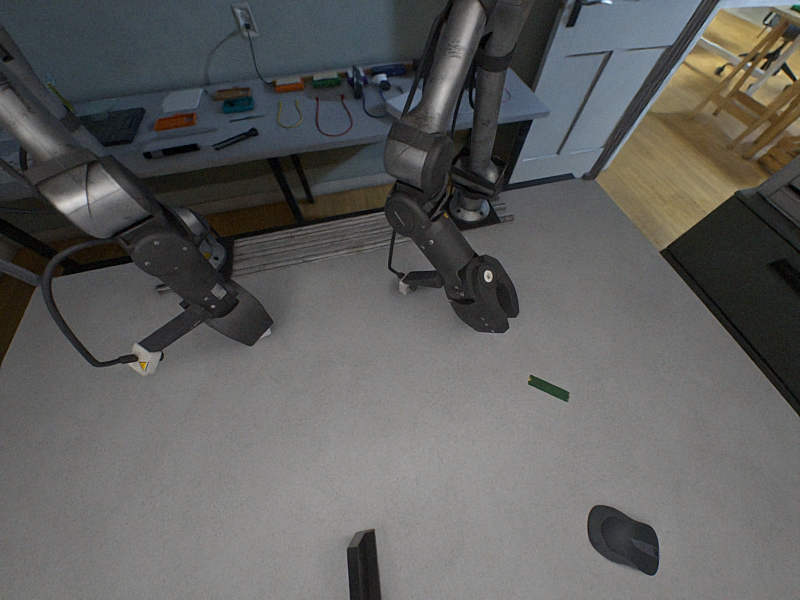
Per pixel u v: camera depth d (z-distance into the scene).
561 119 1.657
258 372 0.553
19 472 0.468
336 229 0.728
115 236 0.308
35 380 0.546
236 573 0.406
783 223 0.929
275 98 1.265
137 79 1.263
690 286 1.238
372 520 0.437
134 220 0.302
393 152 0.317
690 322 0.600
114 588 0.397
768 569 0.402
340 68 1.406
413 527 0.432
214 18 1.158
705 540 0.420
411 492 0.455
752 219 0.990
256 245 0.706
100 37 1.121
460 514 0.440
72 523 0.434
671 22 1.313
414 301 0.629
